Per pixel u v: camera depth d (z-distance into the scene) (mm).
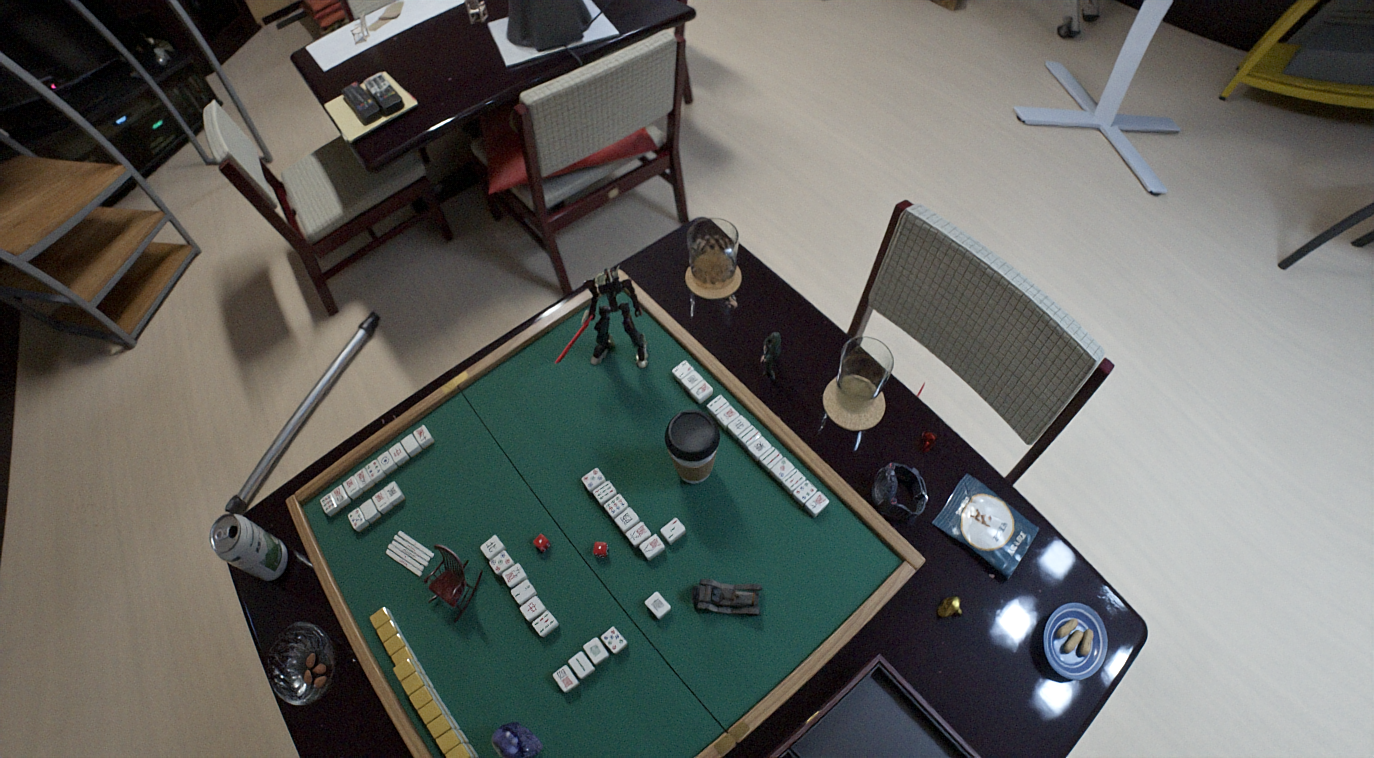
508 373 922
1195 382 1514
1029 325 894
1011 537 740
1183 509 1310
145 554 1362
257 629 719
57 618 1271
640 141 1559
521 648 704
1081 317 1660
